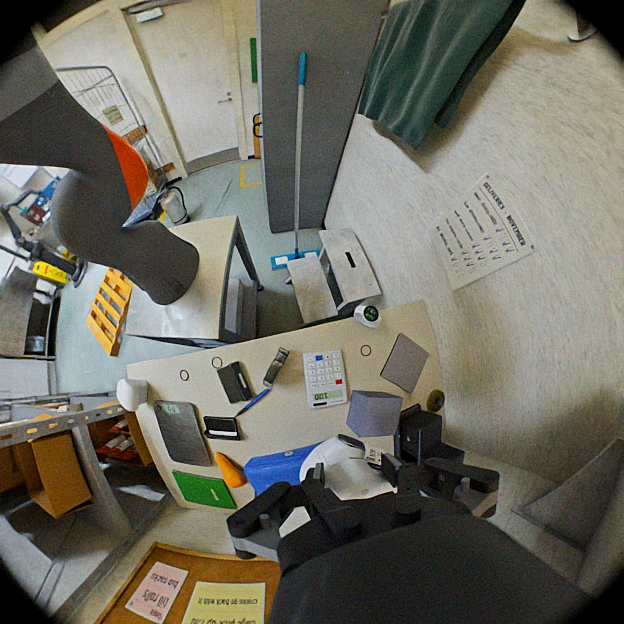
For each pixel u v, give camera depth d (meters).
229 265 0.518
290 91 0.286
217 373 0.391
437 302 0.491
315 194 1.030
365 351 0.466
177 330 0.414
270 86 0.245
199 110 0.671
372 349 0.470
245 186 1.477
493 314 0.279
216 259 0.479
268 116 0.397
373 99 0.226
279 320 1.199
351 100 0.347
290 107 0.371
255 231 1.343
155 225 0.271
